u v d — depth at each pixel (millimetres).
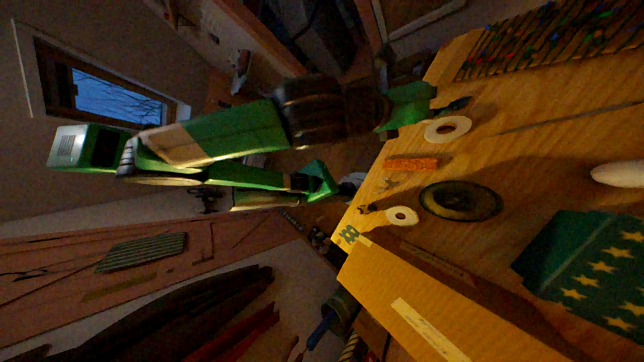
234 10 935
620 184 145
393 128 179
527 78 215
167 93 1431
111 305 642
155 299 660
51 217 1025
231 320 711
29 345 495
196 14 1043
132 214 1275
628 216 122
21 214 944
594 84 177
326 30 1128
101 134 268
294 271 1119
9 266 704
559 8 192
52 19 786
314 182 647
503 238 214
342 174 1363
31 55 770
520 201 206
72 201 1134
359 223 394
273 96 107
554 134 193
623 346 149
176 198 1758
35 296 626
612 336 154
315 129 110
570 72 189
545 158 196
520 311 166
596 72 177
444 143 278
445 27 716
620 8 163
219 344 585
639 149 155
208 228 1360
